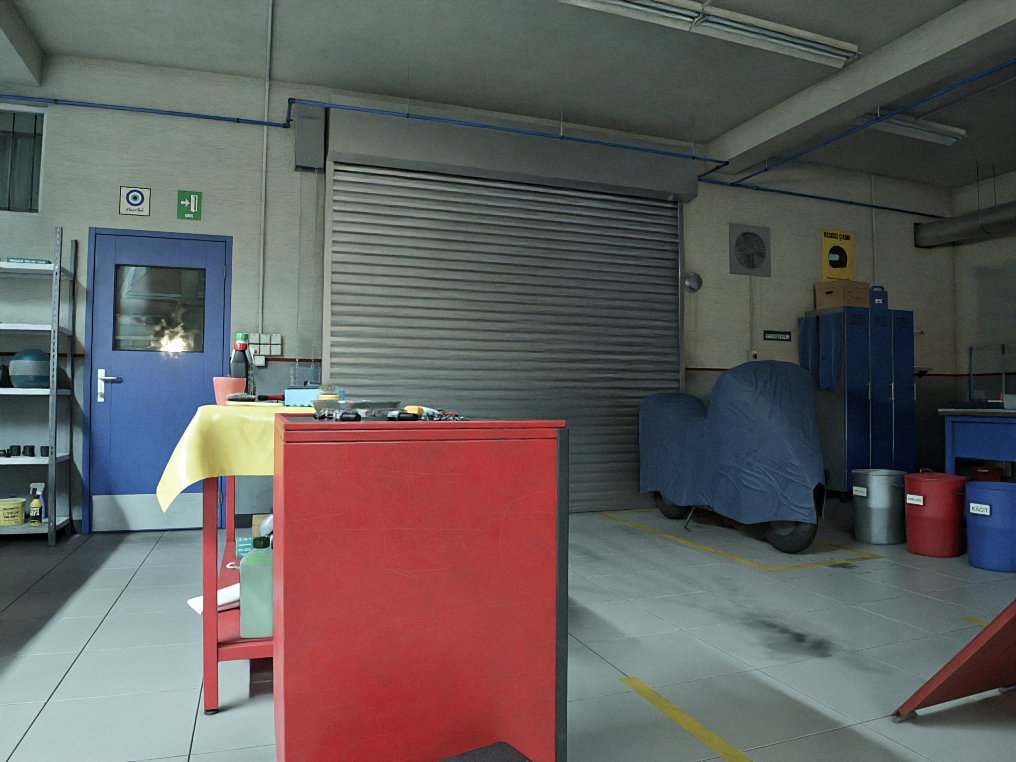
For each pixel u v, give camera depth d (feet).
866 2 12.967
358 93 17.303
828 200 22.459
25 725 6.059
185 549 13.678
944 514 13.013
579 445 18.916
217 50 15.071
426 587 3.553
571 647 8.451
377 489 3.482
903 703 6.130
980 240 23.512
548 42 14.850
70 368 14.941
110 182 15.322
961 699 6.731
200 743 5.899
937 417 23.941
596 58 15.547
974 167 22.132
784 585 11.245
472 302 18.056
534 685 3.740
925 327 23.848
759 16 13.630
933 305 24.021
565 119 19.057
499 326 18.260
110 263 15.290
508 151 17.588
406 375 17.366
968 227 21.911
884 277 23.226
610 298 19.457
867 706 6.660
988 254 23.233
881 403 20.819
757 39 14.161
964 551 13.532
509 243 18.498
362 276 17.105
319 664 3.360
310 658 3.346
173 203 15.774
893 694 6.919
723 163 19.038
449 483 3.610
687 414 16.682
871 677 7.377
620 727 6.327
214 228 16.071
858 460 20.438
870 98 15.440
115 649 8.090
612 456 19.229
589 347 19.138
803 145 20.687
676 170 19.294
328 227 16.701
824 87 16.255
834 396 20.727
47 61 14.906
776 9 13.352
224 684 7.186
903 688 7.058
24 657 7.700
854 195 22.866
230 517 11.422
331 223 16.728
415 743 3.509
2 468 14.444
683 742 6.024
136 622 9.113
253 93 16.435
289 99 15.141
